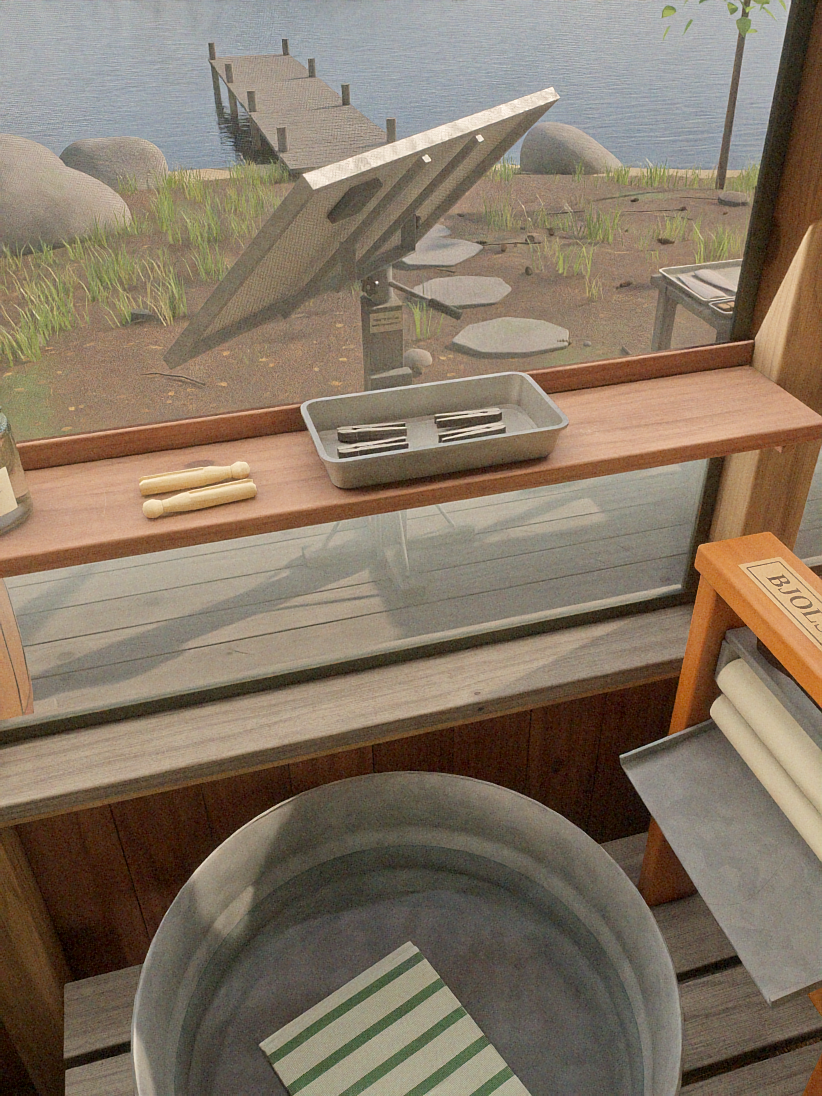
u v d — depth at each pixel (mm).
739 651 1025
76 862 1302
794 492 1195
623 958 1077
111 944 1419
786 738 967
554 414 955
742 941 931
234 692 1205
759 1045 1176
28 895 1243
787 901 950
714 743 1113
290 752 1152
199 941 1087
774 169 1009
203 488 887
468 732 1377
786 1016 1205
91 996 1240
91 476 939
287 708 1190
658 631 1299
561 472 946
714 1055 1166
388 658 1246
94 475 940
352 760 1343
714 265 2873
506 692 1207
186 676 2407
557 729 1429
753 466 1158
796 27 931
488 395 1028
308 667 1219
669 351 1090
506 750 1424
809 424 1005
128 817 1281
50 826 1251
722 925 947
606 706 1431
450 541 2865
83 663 2453
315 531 2933
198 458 965
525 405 1019
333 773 1347
